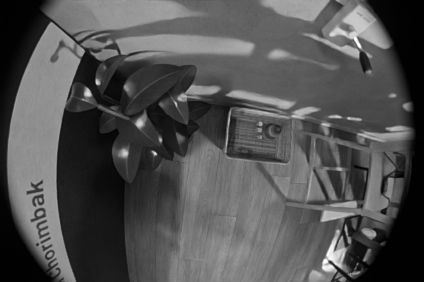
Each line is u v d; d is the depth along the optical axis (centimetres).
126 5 21.6
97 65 39.7
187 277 77.3
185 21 28.2
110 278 44.5
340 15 13.5
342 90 40.3
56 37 19.2
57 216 25.2
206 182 85.6
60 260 20.5
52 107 24.8
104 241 48.1
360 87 32.9
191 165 86.7
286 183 85.0
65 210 29.4
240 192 84.8
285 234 80.7
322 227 80.1
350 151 68.6
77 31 26.3
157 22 28.5
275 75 46.6
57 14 17.0
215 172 86.2
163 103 24.2
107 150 55.3
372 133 75.5
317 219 81.2
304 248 78.5
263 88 59.5
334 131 88.4
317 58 30.3
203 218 83.1
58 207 26.7
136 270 77.4
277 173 85.8
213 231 82.1
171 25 29.7
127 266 65.8
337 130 88.4
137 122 27.9
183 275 77.5
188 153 87.5
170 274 77.6
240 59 41.9
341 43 18.8
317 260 76.0
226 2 21.4
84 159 40.8
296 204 72.2
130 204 84.0
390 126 48.8
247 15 23.9
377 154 31.6
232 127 88.6
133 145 30.3
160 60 47.6
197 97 83.6
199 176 86.0
